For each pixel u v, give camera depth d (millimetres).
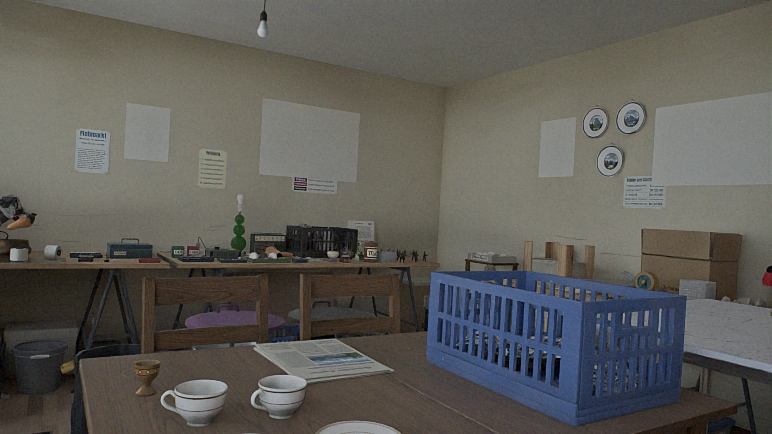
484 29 3665
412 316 4842
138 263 3239
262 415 992
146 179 4004
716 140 3164
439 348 1378
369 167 4984
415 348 1555
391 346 1563
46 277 3697
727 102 3120
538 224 4308
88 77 3782
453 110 5293
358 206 4940
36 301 3672
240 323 2050
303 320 1900
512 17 3418
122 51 3887
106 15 3791
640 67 3604
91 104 3798
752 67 3015
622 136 3699
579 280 1435
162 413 974
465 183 5094
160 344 1636
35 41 3611
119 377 1157
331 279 1984
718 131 3157
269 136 4477
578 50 3995
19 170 3594
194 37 4141
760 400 2912
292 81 4565
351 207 4903
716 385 3110
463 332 1303
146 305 1610
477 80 5008
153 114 4009
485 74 4811
